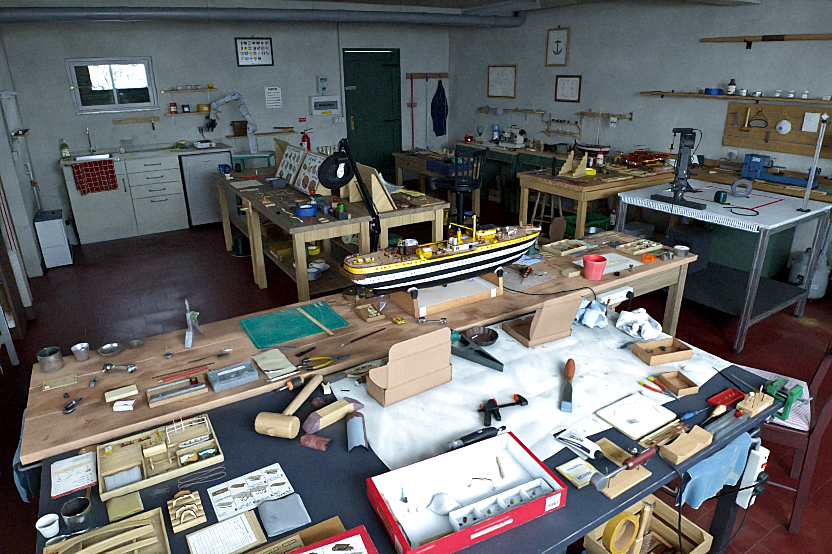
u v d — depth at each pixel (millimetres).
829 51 3850
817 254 3578
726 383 1657
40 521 1128
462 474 1302
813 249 3584
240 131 6559
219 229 6184
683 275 2774
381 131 7766
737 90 4501
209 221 6292
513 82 6860
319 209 3628
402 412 1551
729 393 1600
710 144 4810
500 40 6917
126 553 1084
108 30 5660
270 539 1127
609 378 1701
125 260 5198
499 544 1107
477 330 2002
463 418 1520
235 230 6132
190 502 1208
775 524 2045
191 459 1349
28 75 5410
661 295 4197
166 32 5956
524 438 1431
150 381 1685
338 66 7117
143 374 1725
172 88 6035
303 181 4239
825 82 3918
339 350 1864
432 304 2127
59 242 4980
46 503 1218
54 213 5008
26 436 1421
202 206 6197
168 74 6100
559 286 2380
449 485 1268
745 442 1481
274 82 6751
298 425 1458
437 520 1168
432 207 3753
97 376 1715
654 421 1471
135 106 6129
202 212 6218
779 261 4332
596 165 4889
